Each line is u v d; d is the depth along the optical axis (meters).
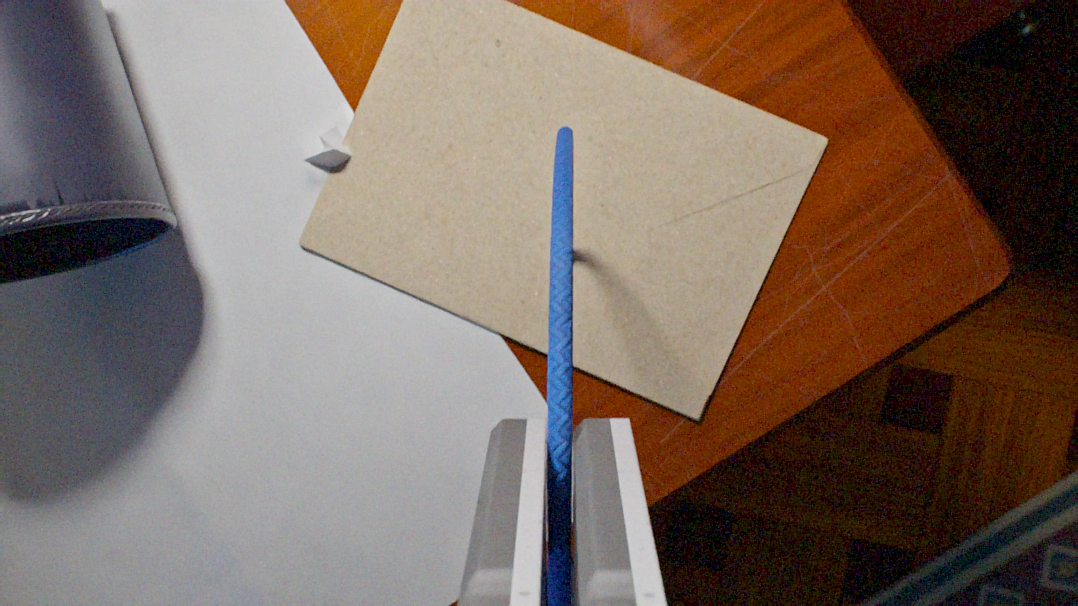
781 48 0.276
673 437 0.281
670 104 0.276
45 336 0.289
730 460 0.283
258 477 0.286
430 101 0.279
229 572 0.287
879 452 0.949
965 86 0.934
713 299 0.277
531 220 0.276
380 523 0.285
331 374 0.284
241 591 0.287
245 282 0.285
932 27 0.449
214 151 0.284
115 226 0.283
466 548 0.284
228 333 0.286
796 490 0.955
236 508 0.286
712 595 0.963
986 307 0.939
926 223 0.275
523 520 0.094
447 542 0.285
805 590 0.958
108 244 0.283
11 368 0.290
